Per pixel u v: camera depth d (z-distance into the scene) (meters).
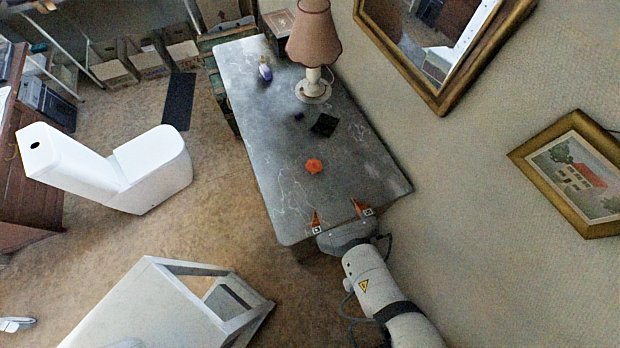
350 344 1.252
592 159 0.315
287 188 0.754
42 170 0.941
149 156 1.369
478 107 0.455
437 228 0.734
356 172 0.780
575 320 0.423
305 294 1.364
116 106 2.050
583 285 0.389
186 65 2.221
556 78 0.326
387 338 0.307
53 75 1.962
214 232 1.534
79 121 1.973
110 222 1.565
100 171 1.207
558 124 0.333
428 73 0.515
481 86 0.434
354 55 0.829
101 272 1.420
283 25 0.995
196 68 2.276
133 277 0.640
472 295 0.687
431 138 0.612
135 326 0.587
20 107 1.521
